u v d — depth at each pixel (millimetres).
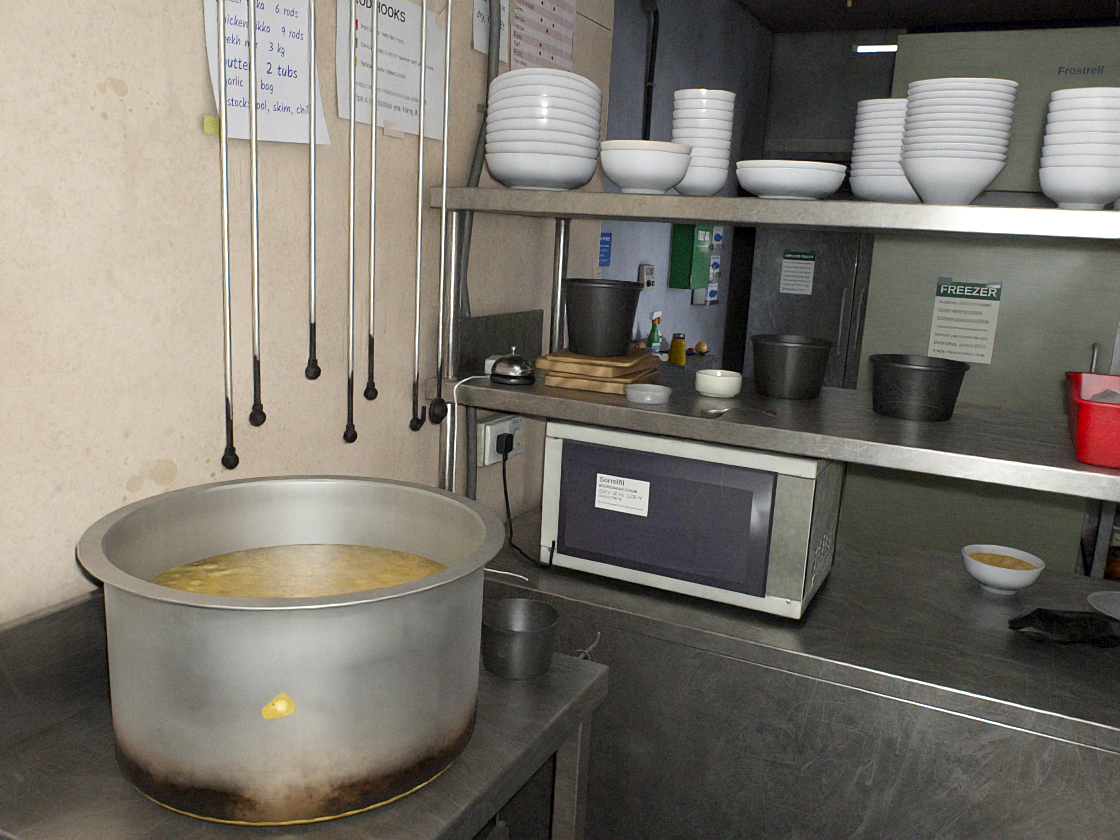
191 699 906
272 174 1334
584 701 1258
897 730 1454
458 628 1016
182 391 1242
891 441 1392
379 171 1550
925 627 1626
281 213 1361
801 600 1583
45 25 1007
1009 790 1395
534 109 1604
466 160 1779
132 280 1149
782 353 1688
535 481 2237
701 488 1593
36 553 1083
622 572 1723
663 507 1629
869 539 2094
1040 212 1243
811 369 1696
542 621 1347
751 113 6278
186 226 1211
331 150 1438
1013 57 2819
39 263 1037
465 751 1094
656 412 1529
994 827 1413
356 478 1295
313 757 922
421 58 1478
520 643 1255
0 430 1023
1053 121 1261
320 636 897
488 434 1911
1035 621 1586
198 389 1266
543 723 1164
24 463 1054
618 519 1671
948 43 2889
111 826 928
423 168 1659
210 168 1233
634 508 1653
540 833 1787
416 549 1273
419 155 1507
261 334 1358
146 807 960
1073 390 1369
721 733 1586
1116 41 2701
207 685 899
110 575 910
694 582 1649
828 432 1433
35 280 1036
